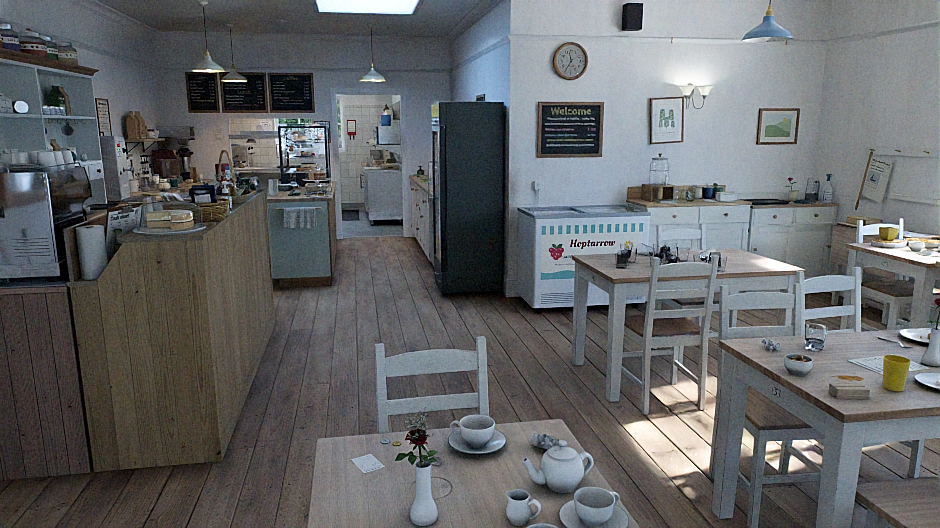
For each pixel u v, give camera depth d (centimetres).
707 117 621.5
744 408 259.5
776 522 268.0
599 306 588.8
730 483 266.3
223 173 453.7
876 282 480.3
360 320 549.5
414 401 215.0
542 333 513.0
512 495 142.5
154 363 303.8
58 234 292.7
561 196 612.6
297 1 650.3
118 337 298.7
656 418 363.2
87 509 279.3
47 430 301.7
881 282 474.2
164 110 874.8
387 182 1058.5
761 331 290.0
